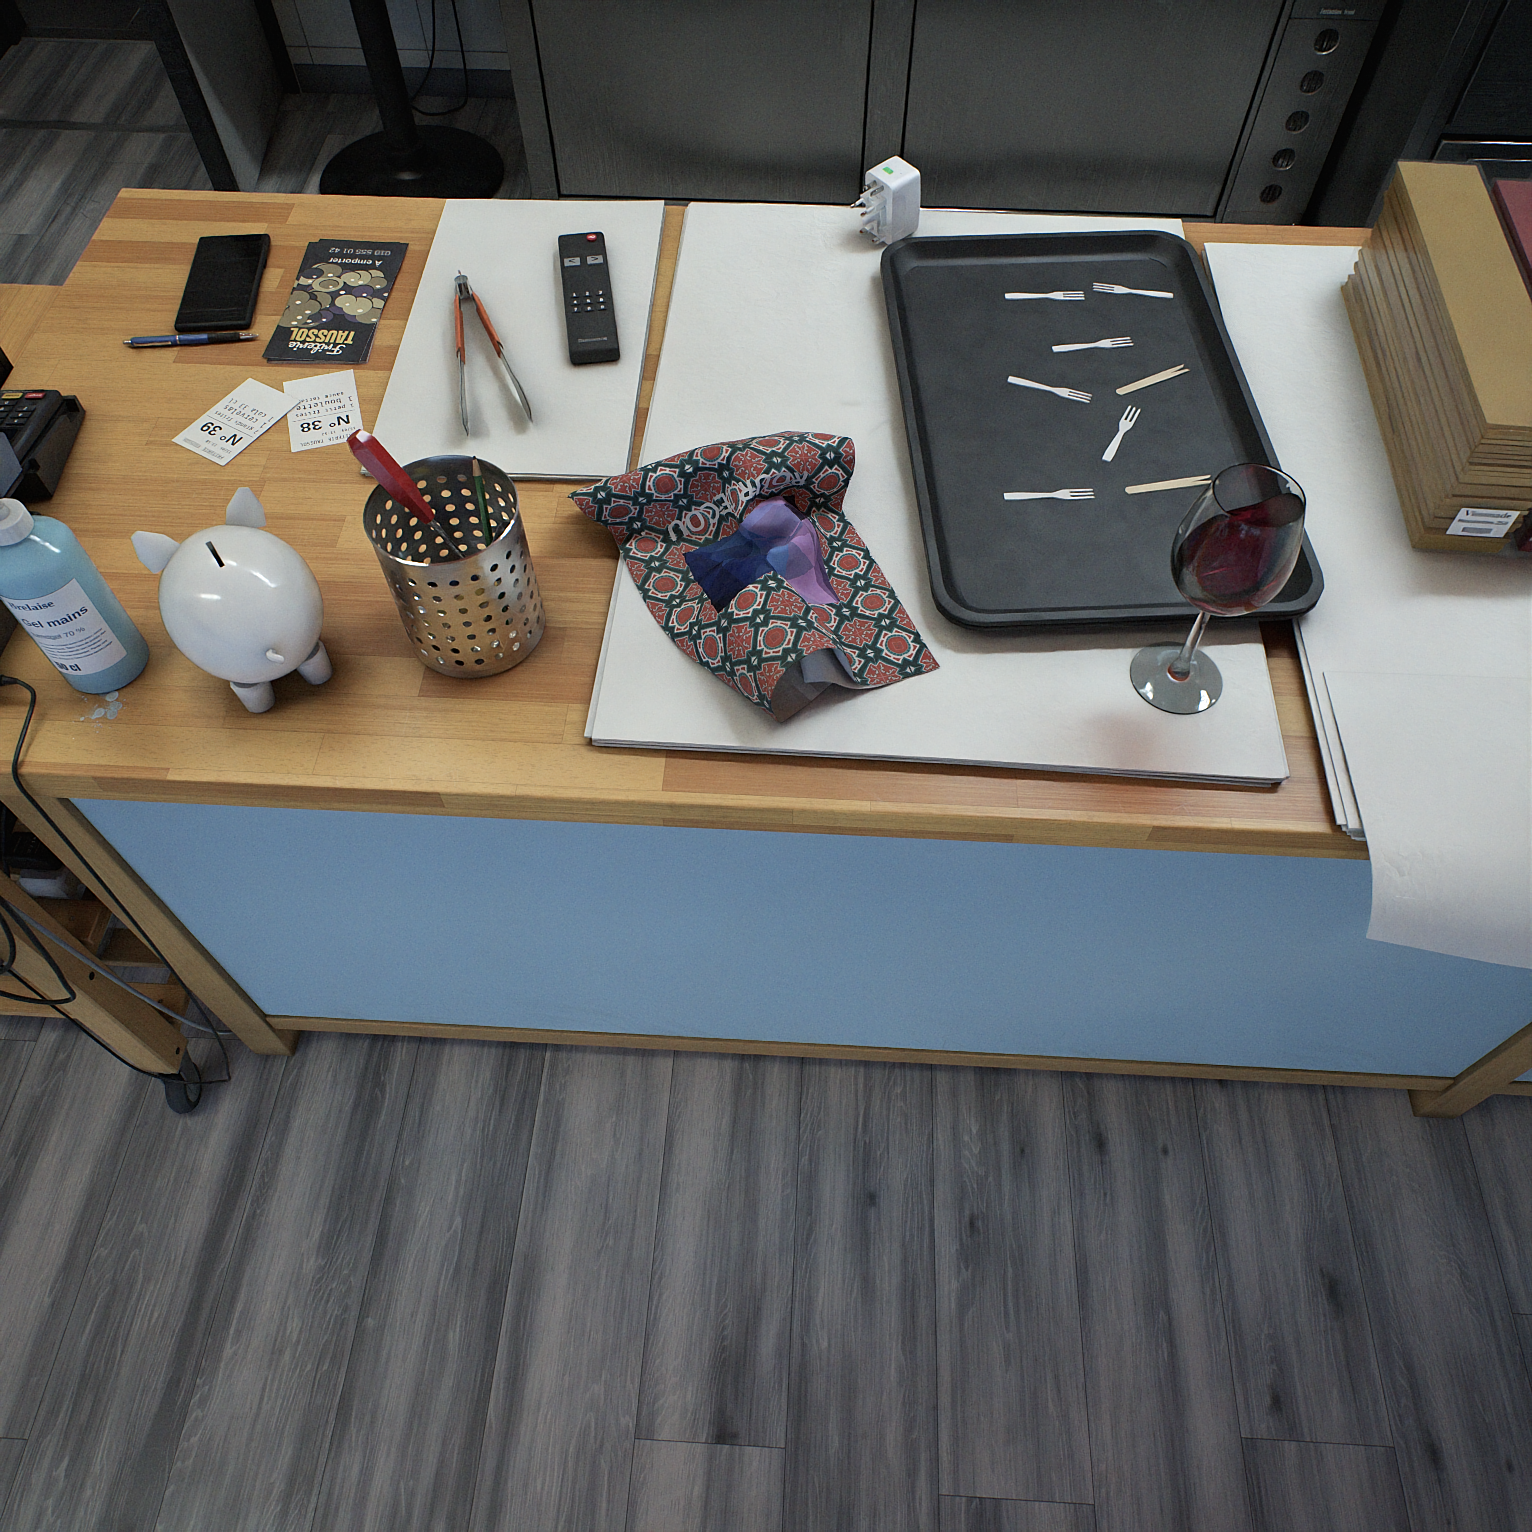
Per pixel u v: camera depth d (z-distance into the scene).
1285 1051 1.607
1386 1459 1.522
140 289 1.364
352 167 3.030
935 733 1.015
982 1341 1.596
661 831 1.214
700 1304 1.621
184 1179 1.710
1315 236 1.418
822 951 1.428
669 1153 1.730
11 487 1.129
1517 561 1.119
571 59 2.509
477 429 1.224
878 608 1.082
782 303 1.327
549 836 1.235
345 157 3.063
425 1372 1.576
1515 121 2.205
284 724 1.038
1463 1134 1.744
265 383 1.277
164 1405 1.556
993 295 1.316
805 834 1.203
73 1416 1.549
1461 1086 1.645
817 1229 1.673
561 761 1.017
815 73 2.505
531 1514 1.490
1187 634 1.073
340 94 3.274
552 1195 1.698
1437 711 1.024
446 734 1.032
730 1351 1.590
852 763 1.016
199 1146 1.735
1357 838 0.970
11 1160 1.725
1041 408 1.218
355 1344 1.594
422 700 1.051
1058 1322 1.609
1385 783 0.984
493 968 1.523
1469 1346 1.593
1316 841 0.988
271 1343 1.595
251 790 1.014
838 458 1.106
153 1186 1.705
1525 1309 1.617
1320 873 1.211
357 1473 1.514
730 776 1.009
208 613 0.951
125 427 1.240
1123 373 1.247
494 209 1.432
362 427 1.240
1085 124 2.562
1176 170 2.634
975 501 1.147
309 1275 1.641
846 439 1.112
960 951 1.407
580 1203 1.692
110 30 3.461
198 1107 1.766
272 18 3.115
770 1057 1.807
